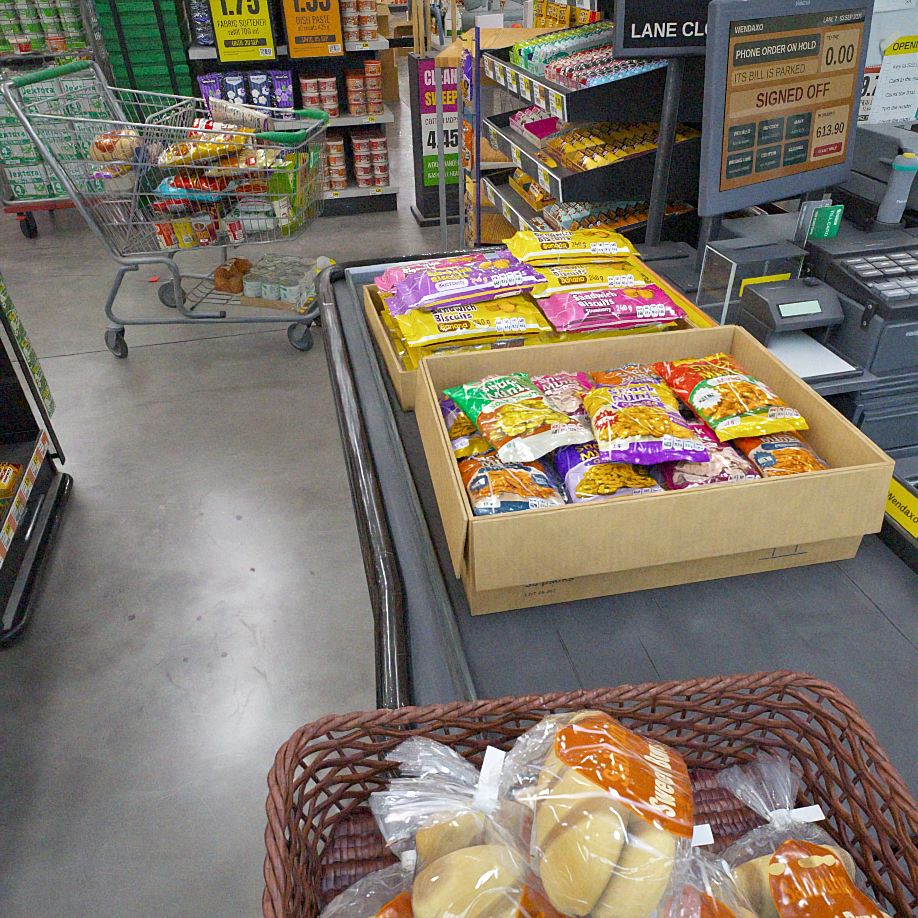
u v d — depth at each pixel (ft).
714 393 2.526
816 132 3.909
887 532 2.491
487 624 2.249
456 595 2.350
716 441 2.430
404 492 2.790
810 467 2.352
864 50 3.874
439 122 9.893
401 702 1.936
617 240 3.691
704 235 4.273
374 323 3.714
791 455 2.392
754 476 2.284
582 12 18.710
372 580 2.339
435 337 3.144
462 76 6.216
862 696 2.013
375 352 3.722
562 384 2.746
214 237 8.877
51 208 13.511
